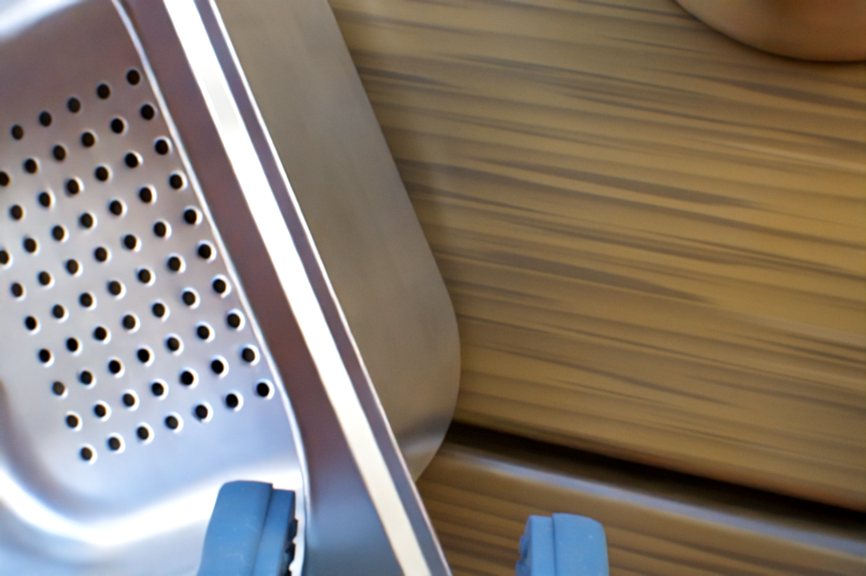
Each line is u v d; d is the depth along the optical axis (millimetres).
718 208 314
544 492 336
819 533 322
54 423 368
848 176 305
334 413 230
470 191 328
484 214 328
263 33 280
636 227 319
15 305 365
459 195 329
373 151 310
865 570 319
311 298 231
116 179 351
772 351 316
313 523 235
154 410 359
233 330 349
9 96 355
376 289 286
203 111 227
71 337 380
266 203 229
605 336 326
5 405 371
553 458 342
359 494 232
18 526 369
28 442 371
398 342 287
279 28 288
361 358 231
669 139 314
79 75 349
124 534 366
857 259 307
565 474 337
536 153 323
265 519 244
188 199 347
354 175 296
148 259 353
